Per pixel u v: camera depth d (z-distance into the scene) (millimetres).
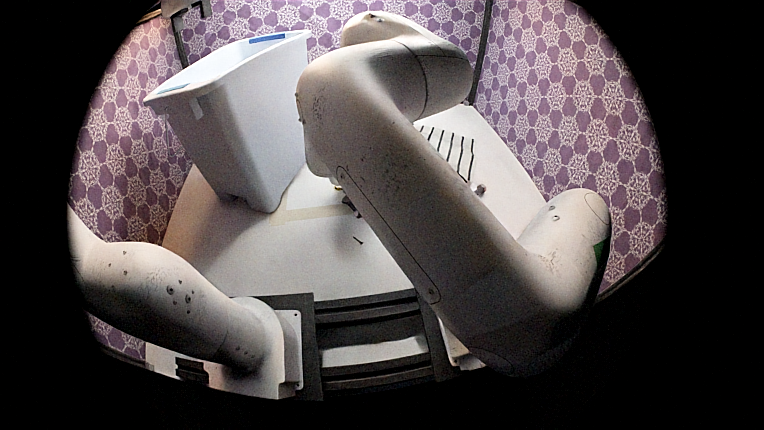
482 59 684
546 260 99
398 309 365
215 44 520
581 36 248
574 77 336
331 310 371
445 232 98
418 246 108
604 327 985
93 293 80
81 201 189
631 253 256
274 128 439
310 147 342
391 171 108
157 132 458
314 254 471
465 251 94
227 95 290
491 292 89
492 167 627
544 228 124
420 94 164
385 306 375
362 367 309
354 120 117
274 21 522
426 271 110
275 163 483
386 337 374
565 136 432
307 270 450
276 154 476
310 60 659
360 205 137
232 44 449
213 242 484
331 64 131
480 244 91
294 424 850
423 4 534
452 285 101
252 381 224
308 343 325
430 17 573
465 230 94
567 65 341
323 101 128
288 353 266
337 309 372
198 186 598
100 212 252
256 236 496
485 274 90
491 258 89
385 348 362
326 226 511
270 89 381
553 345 78
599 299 332
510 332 86
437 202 99
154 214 456
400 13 560
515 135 640
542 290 83
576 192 137
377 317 359
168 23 354
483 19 563
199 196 573
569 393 777
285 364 246
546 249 108
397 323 388
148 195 433
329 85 125
